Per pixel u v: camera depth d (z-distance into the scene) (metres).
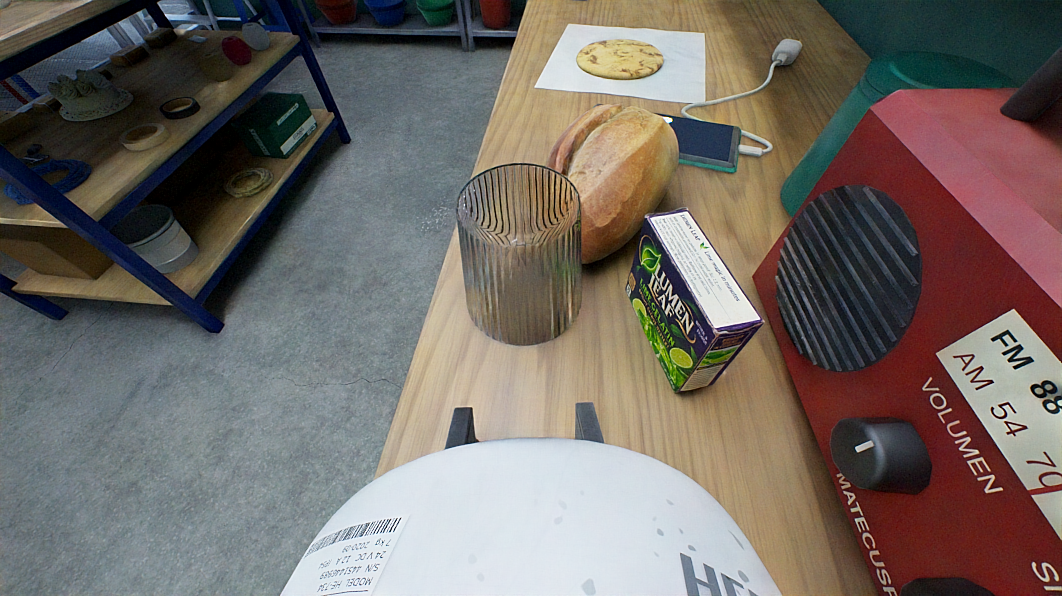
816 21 0.577
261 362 1.226
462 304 0.282
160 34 1.508
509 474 0.053
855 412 0.187
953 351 0.143
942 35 0.421
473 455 0.058
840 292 0.196
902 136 0.166
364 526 0.051
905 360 0.162
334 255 1.496
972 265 0.137
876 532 0.175
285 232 1.578
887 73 0.250
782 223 0.325
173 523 0.964
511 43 2.648
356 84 2.335
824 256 0.208
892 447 0.152
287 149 1.599
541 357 0.255
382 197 1.699
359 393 1.156
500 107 0.450
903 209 0.164
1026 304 0.122
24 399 1.169
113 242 0.976
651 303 0.243
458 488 0.052
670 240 0.217
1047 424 0.116
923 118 0.163
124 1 0.950
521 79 0.490
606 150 0.264
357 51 2.617
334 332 1.287
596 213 0.262
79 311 1.360
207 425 1.109
